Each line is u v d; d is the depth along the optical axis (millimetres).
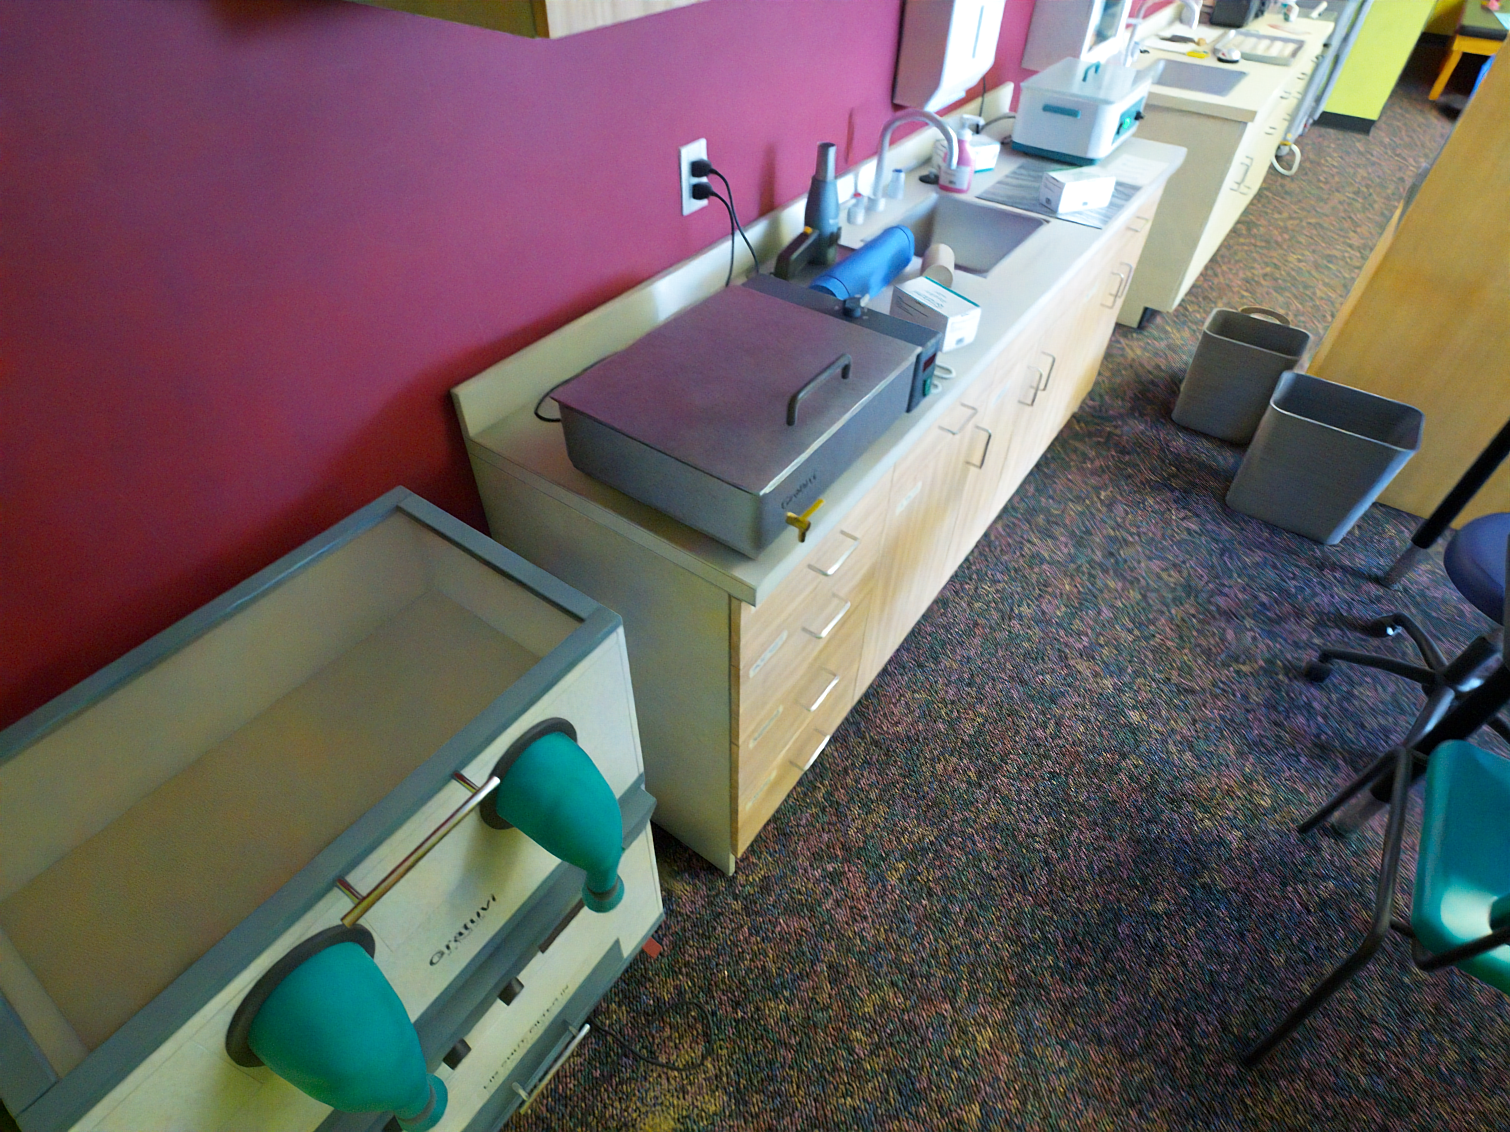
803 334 1214
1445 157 2028
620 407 1070
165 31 750
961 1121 1380
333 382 1045
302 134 887
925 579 1938
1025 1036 1475
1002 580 2312
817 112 1692
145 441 887
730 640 1144
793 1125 1373
